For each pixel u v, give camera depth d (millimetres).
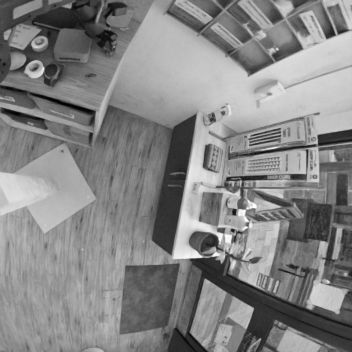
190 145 1184
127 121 1369
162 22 502
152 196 1476
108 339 1126
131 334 1259
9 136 846
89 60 409
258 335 791
